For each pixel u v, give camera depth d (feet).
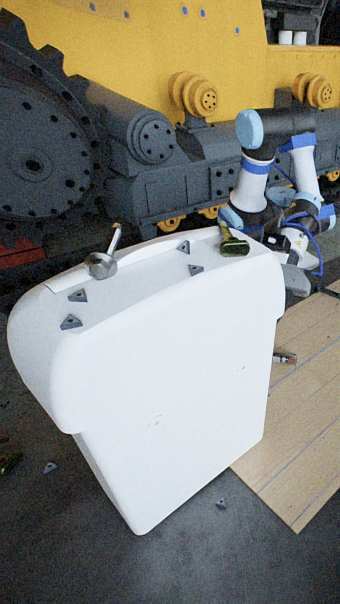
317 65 10.995
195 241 1.482
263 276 1.508
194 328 1.367
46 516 1.837
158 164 6.919
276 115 2.786
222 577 1.709
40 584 1.673
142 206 7.006
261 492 1.994
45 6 6.628
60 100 5.714
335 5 11.505
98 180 6.745
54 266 7.741
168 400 1.464
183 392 1.505
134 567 1.711
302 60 10.528
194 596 1.654
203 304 1.344
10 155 5.239
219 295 1.380
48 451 2.059
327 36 12.947
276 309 1.679
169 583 1.679
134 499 1.601
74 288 1.214
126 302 1.182
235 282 1.408
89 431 1.269
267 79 9.977
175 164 7.159
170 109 8.498
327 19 11.835
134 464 1.496
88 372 1.136
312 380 2.610
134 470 1.513
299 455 2.176
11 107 5.111
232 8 8.564
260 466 2.101
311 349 2.839
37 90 5.369
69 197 5.943
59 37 6.809
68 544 1.761
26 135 5.283
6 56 5.386
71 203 5.954
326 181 10.870
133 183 6.734
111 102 6.487
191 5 7.963
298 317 3.107
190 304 1.300
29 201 5.610
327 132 9.844
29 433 2.127
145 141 6.270
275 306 1.663
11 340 1.242
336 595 1.706
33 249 7.979
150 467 1.577
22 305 1.194
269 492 1.999
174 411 1.520
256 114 2.695
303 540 1.854
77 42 6.965
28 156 5.367
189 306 1.301
